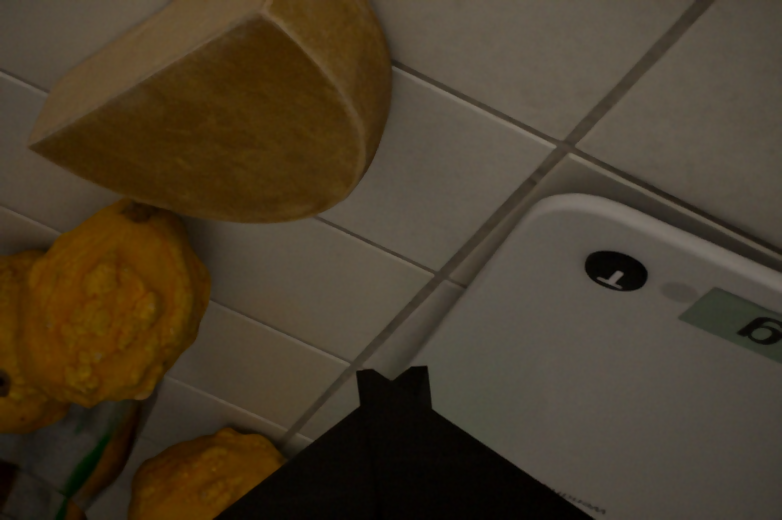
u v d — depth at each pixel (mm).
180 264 479
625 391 467
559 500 94
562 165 399
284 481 102
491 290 437
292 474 104
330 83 348
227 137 386
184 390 654
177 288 477
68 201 522
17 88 462
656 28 337
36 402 531
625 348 441
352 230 472
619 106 368
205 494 631
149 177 424
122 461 637
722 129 362
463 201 433
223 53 350
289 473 104
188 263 487
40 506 596
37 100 464
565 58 358
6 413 528
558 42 354
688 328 418
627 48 347
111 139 409
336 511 96
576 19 344
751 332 407
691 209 399
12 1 418
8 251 580
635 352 441
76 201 520
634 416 481
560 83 368
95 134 410
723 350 422
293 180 397
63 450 606
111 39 419
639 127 373
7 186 528
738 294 393
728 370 432
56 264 476
